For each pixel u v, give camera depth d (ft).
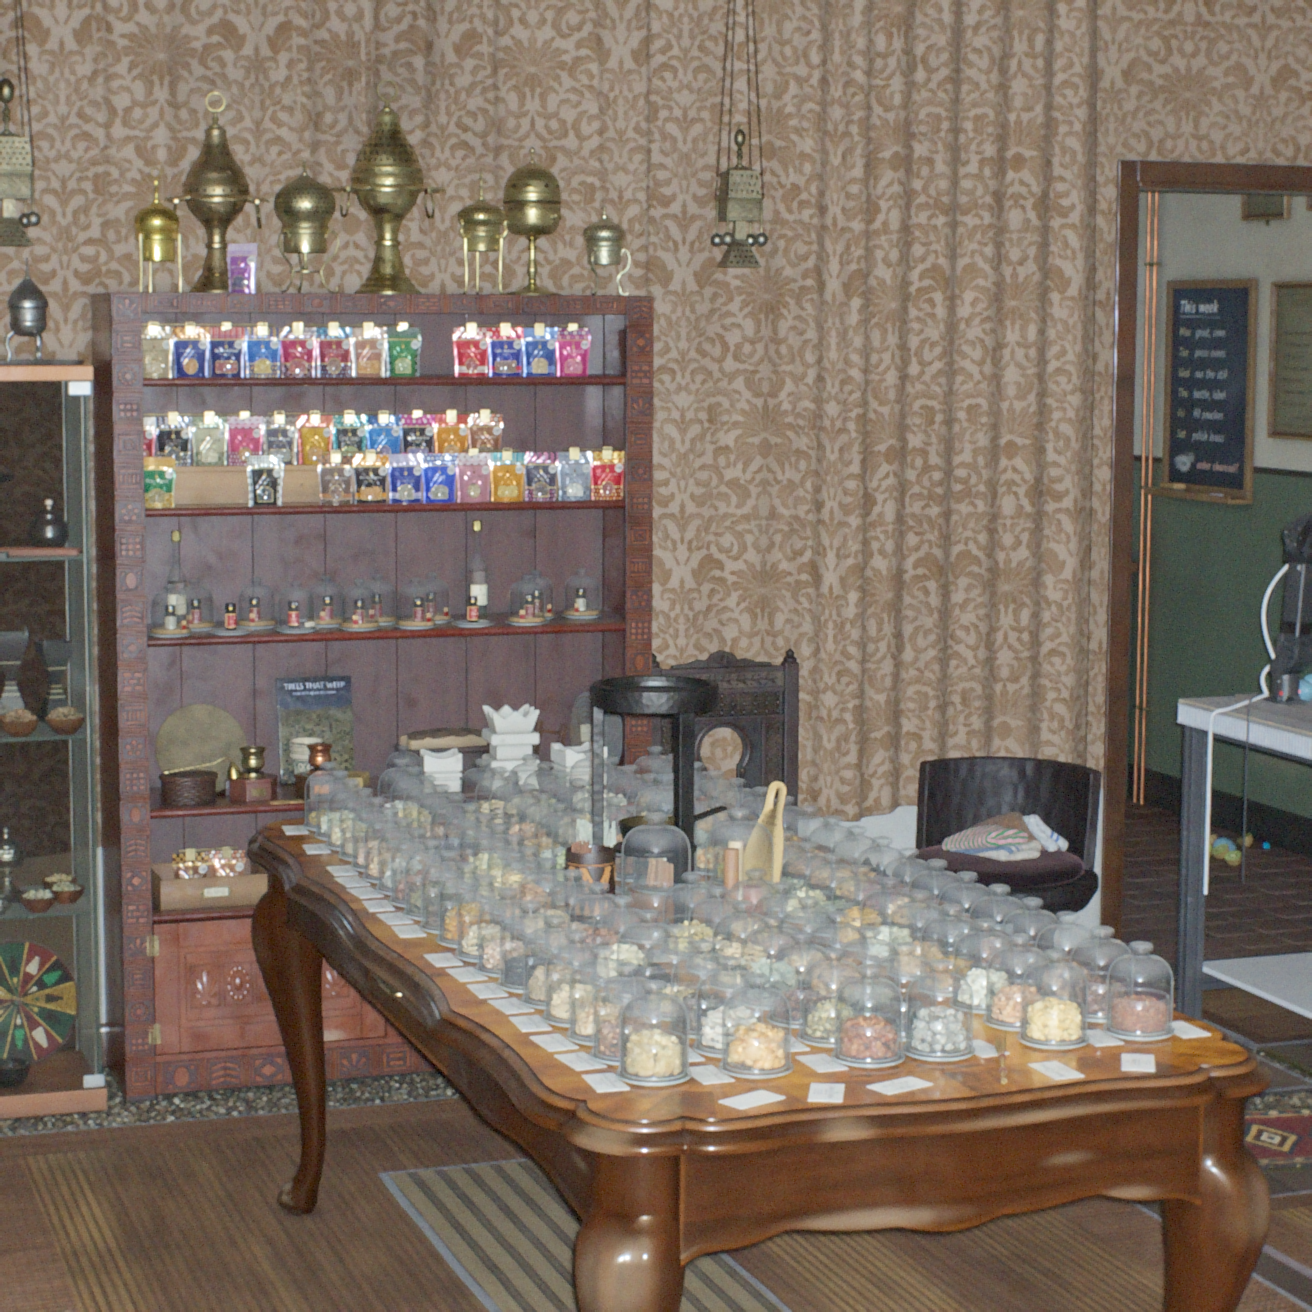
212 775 20.138
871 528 22.484
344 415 20.995
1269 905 27.060
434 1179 18.151
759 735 22.027
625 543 20.811
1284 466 29.720
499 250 21.319
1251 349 30.145
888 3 21.959
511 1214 17.443
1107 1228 17.246
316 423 20.397
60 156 20.141
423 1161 18.585
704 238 21.722
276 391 20.800
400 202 20.287
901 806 23.018
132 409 19.461
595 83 21.390
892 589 22.557
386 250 20.418
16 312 19.275
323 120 20.748
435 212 21.119
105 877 20.614
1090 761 23.543
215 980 20.132
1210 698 20.987
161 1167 18.403
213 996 20.141
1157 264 32.023
